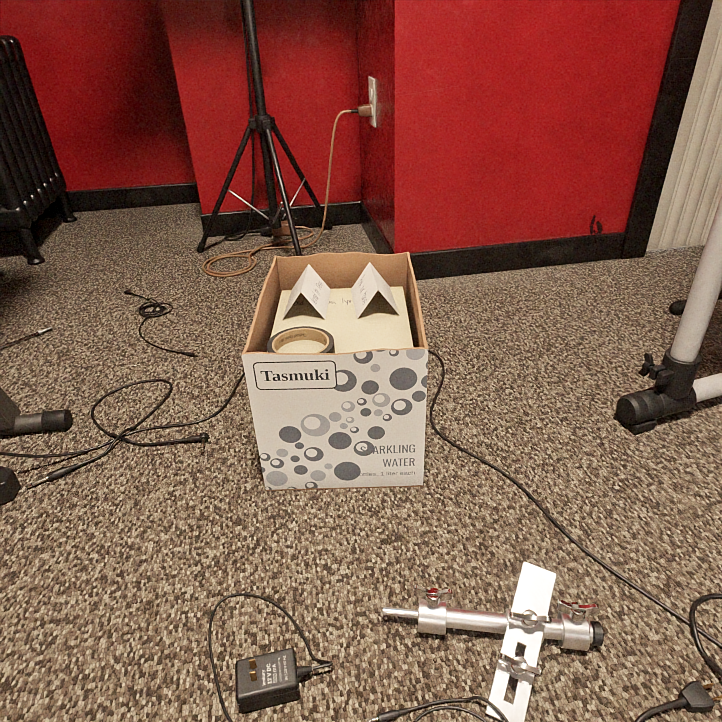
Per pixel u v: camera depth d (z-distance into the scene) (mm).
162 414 1010
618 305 1314
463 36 1181
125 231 1845
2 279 1539
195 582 713
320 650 634
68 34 1758
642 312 1282
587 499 812
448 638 642
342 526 782
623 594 683
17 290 1476
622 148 1381
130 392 1070
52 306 1391
